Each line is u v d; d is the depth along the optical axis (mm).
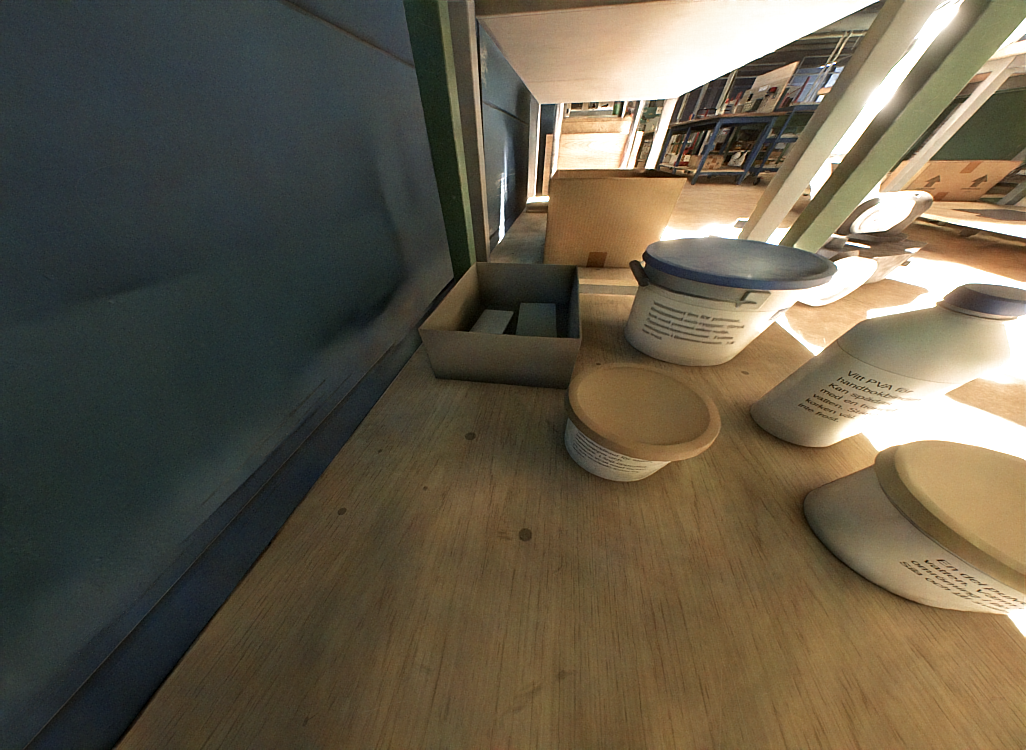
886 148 390
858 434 345
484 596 226
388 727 176
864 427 286
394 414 385
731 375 437
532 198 1679
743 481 300
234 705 184
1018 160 1597
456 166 480
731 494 289
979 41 314
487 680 191
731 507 279
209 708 183
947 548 178
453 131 444
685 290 366
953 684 186
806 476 303
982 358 209
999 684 185
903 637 204
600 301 654
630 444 223
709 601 222
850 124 471
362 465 323
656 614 216
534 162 1597
